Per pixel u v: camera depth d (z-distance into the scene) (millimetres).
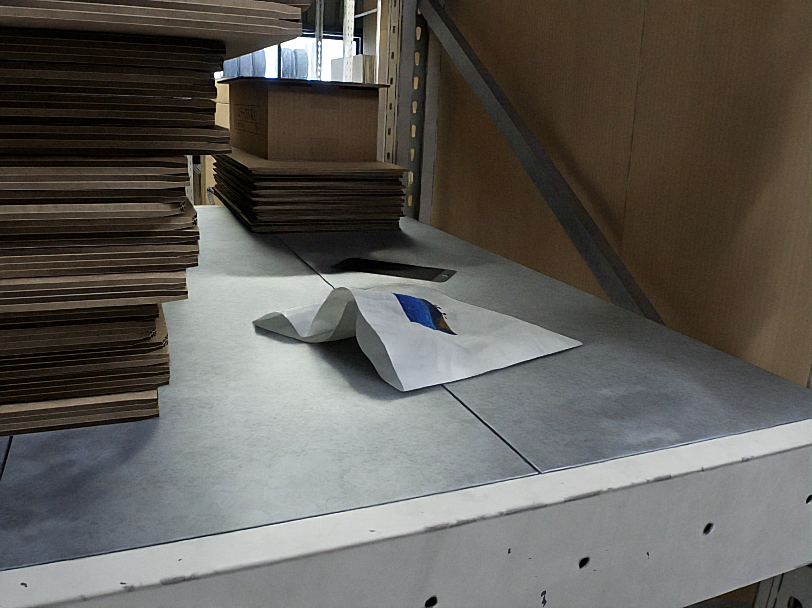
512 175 1186
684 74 801
